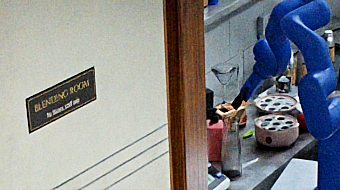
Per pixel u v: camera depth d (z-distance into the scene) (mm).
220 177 3469
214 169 3493
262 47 3512
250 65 4504
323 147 3208
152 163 2809
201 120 2960
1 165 2367
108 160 2661
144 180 2799
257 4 4444
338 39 4725
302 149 3710
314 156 3894
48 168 2492
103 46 2545
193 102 2905
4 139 2355
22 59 2342
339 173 3225
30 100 2387
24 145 2410
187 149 2930
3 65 2301
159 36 2706
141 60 2672
